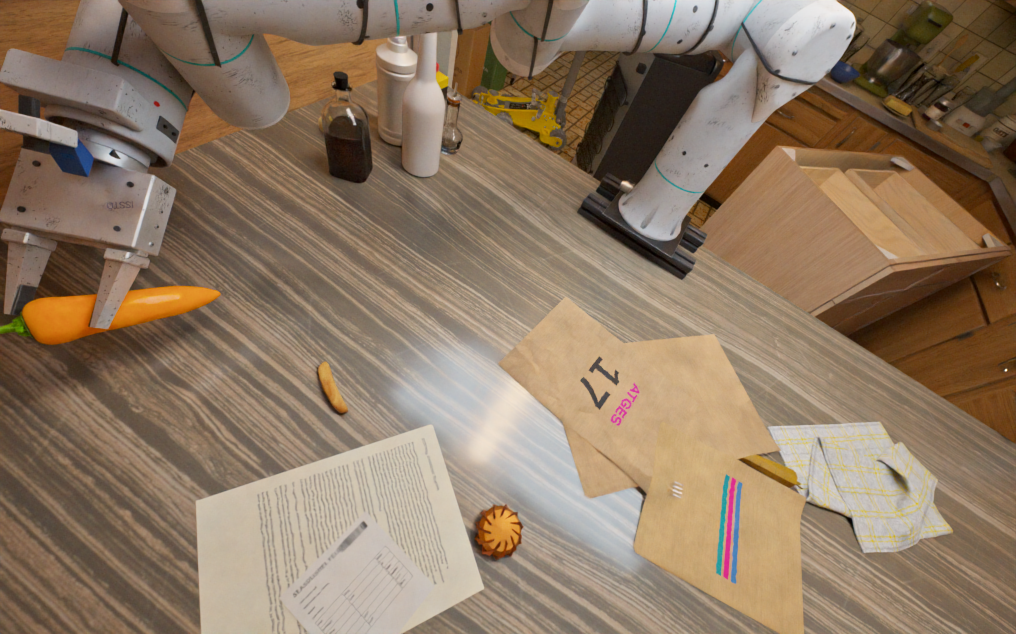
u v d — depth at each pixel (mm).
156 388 471
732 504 595
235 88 411
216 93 413
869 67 2014
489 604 446
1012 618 623
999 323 1465
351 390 533
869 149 2047
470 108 993
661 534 541
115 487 412
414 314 624
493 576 461
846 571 589
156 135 410
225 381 496
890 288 1377
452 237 736
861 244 1211
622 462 569
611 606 478
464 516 487
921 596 600
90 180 389
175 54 362
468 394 576
